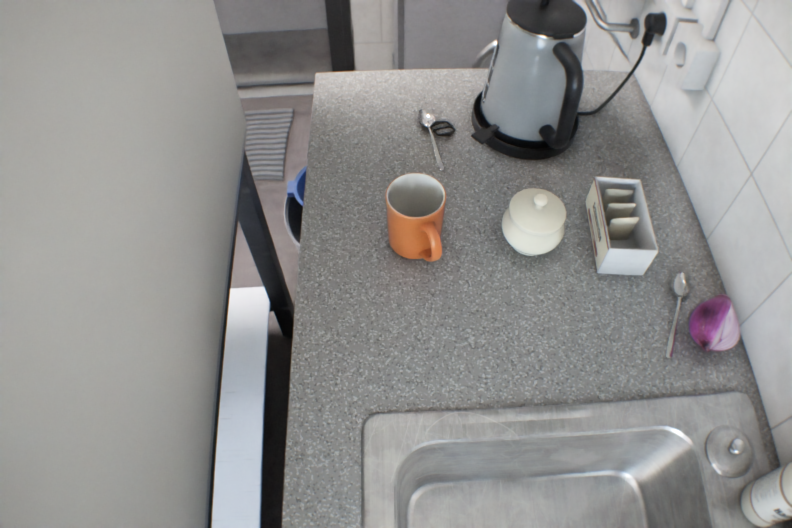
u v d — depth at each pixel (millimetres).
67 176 412
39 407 354
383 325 732
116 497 451
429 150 903
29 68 355
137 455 505
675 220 817
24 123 351
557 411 657
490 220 822
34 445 342
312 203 847
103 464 437
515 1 762
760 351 660
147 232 573
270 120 2275
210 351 770
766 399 643
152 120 595
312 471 629
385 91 987
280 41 2217
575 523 733
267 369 1680
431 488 768
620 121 939
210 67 831
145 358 547
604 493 753
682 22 750
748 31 639
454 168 880
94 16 452
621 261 739
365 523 593
